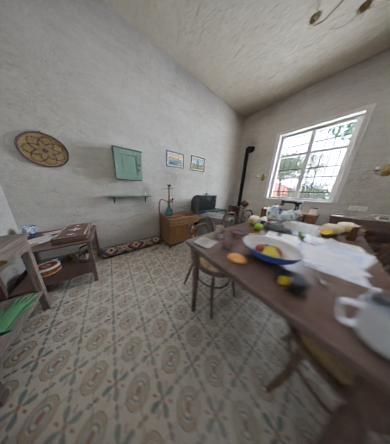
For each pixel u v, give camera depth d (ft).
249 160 10.464
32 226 3.970
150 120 5.827
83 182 4.843
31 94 3.636
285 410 1.843
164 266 5.136
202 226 6.197
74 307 3.274
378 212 5.692
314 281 1.633
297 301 1.321
